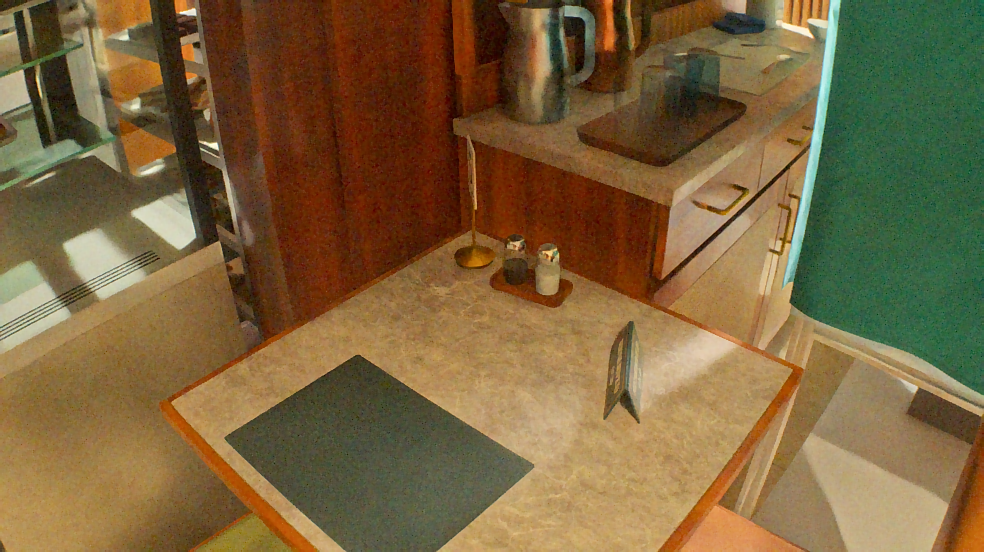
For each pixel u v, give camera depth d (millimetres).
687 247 1136
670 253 1088
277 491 731
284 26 929
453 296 1035
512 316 988
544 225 1198
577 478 736
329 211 1130
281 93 968
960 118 654
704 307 1311
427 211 1305
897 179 743
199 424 819
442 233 1359
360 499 720
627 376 795
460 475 746
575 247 1170
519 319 982
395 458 770
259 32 903
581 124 1186
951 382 792
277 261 1084
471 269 1093
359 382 880
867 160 758
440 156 1278
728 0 1870
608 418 811
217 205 1750
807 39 1756
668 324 956
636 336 880
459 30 1139
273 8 904
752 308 1609
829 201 816
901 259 779
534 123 1189
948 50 632
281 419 826
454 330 967
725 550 939
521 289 1015
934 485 1244
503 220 1264
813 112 1507
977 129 641
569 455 766
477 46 1245
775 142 1335
